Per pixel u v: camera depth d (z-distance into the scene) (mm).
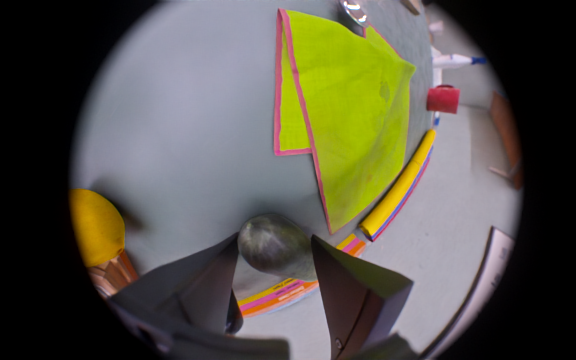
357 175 138
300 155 93
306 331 198
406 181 210
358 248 201
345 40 50
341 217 167
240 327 80
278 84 61
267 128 73
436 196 304
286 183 99
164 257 68
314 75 65
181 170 57
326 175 113
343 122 94
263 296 188
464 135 340
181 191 61
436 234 226
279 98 66
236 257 72
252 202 92
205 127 55
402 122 141
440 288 118
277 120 72
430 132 247
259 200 94
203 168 64
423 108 191
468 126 342
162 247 64
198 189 67
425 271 179
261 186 90
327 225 162
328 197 129
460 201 219
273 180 92
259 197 93
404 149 195
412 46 85
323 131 89
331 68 65
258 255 60
